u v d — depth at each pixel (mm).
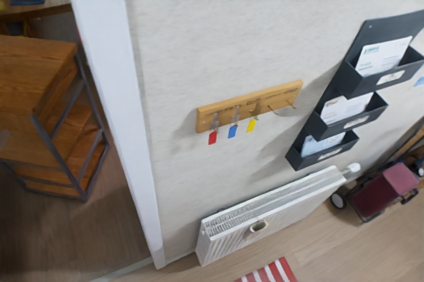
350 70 707
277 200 1309
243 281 1712
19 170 1748
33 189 1897
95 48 387
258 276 1737
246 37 512
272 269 1769
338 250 1885
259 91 662
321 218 2018
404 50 796
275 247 1863
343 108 927
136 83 470
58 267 1660
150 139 635
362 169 2098
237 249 1679
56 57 1351
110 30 376
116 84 453
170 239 1356
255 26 500
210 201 1167
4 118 1205
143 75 479
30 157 1570
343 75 733
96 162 2057
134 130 564
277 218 1446
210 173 937
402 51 795
